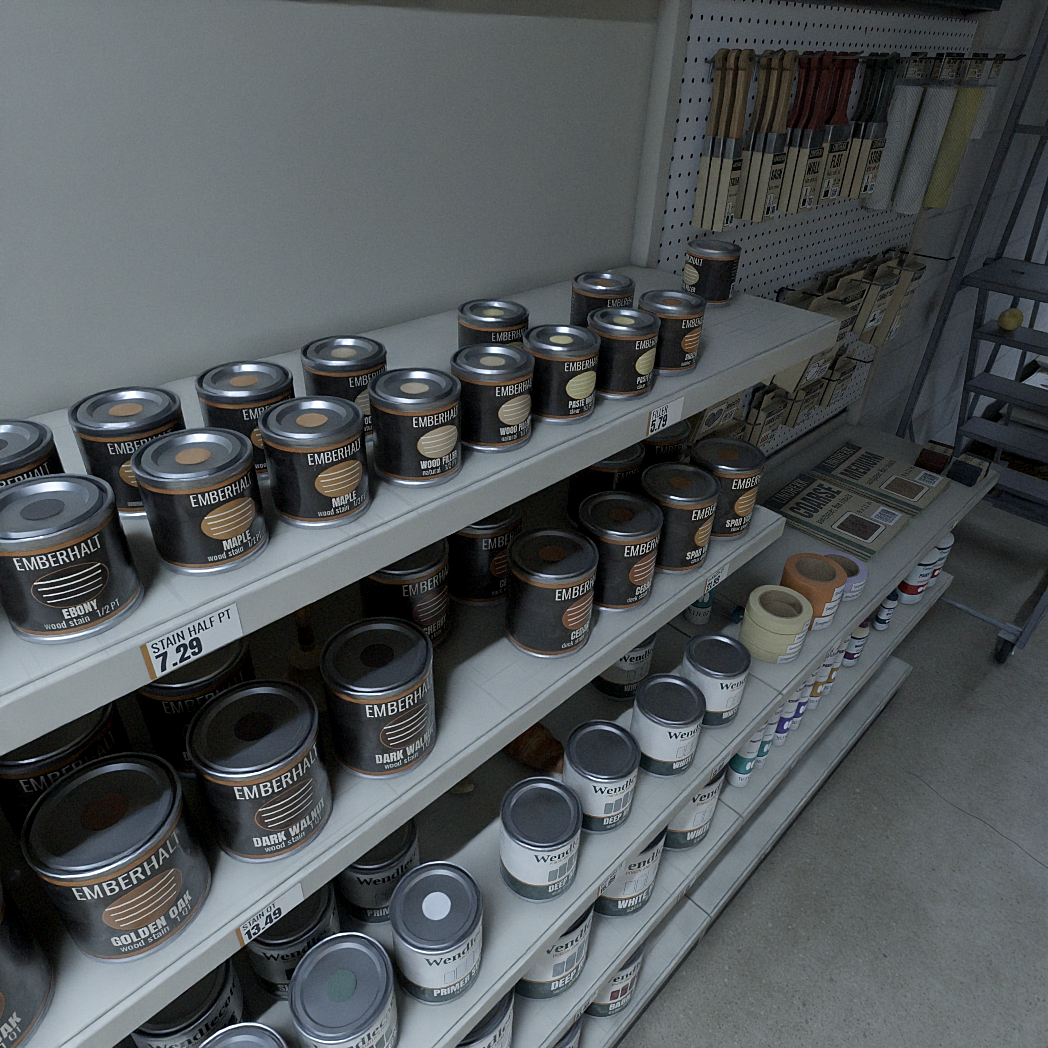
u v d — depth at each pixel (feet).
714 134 3.704
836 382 6.091
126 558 1.473
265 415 1.746
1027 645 9.011
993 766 7.472
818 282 5.067
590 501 3.156
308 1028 2.460
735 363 2.798
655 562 3.170
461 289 3.177
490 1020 3.343
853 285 5.385
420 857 3.397
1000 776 7.373
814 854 6.581
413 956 2.713
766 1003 5.554
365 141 2.590
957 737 7.765
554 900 3.255
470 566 3.056
